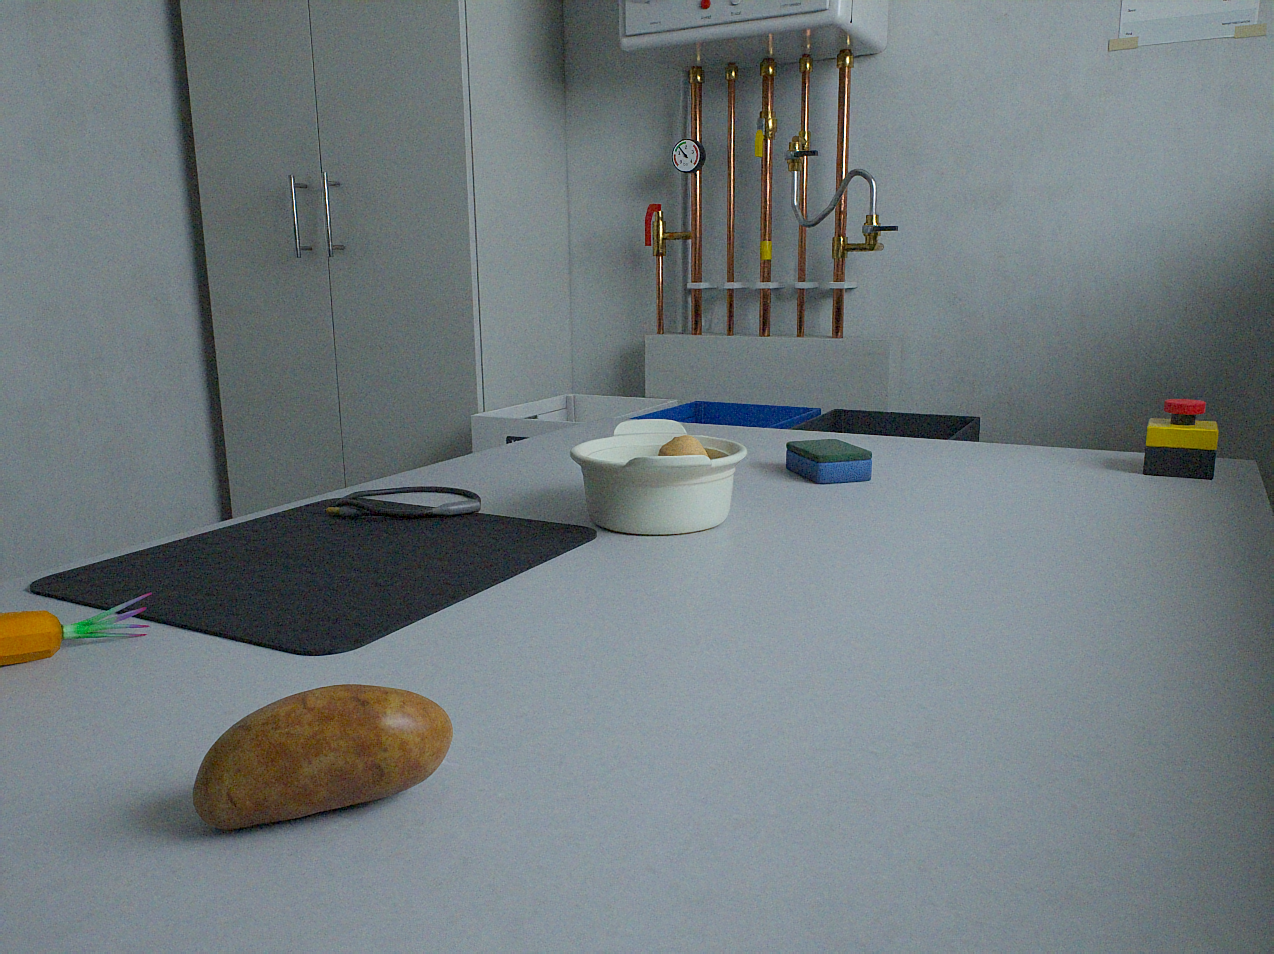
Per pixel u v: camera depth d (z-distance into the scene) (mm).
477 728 523
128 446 2291
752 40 1758
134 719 538
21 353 2063
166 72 2290
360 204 2086
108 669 606
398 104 1993
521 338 2154
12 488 2071
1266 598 707
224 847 418
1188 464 1093
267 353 2297
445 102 1940
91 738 517
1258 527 893
